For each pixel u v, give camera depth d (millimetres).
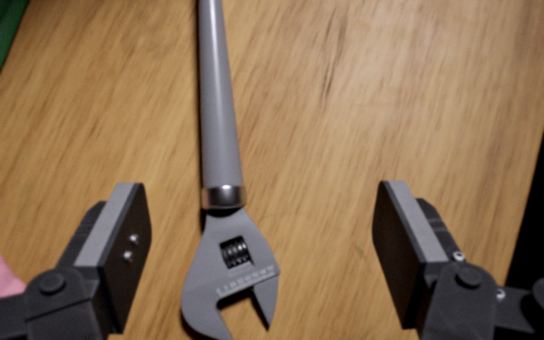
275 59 267
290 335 235
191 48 272
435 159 248
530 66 254
